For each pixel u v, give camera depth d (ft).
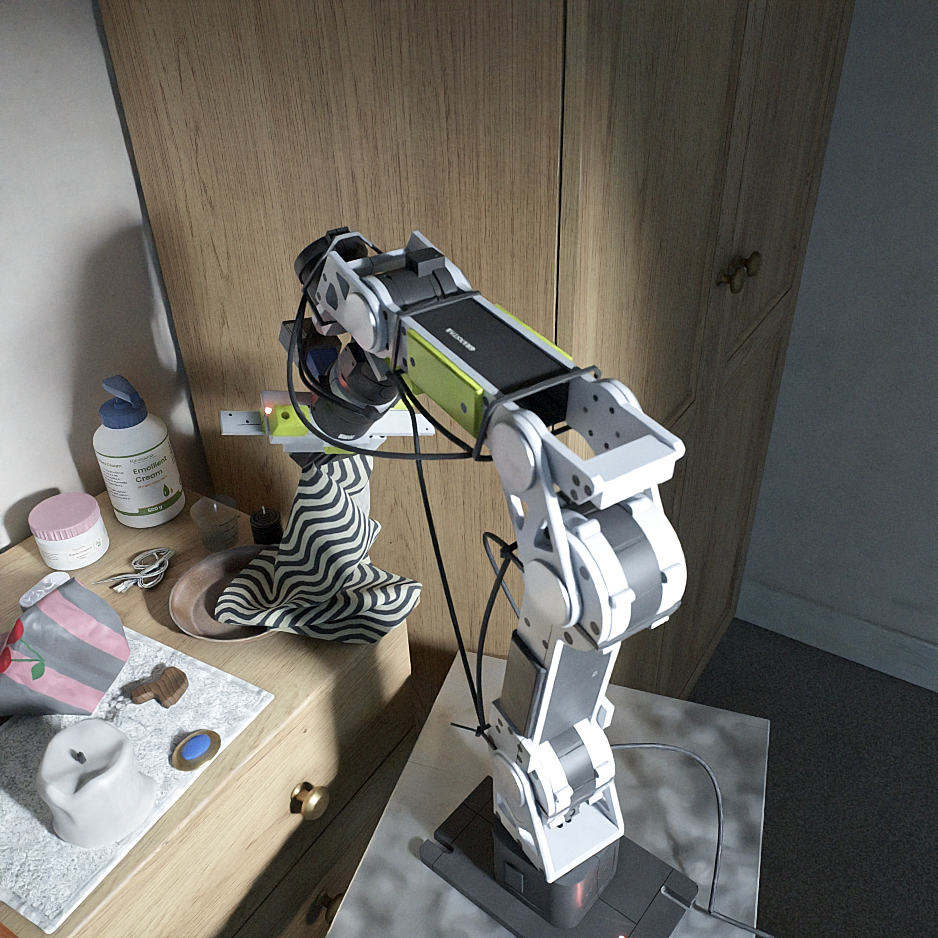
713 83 3.085
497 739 2.261
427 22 2.394
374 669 3.087
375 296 1.982
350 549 2.930
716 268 3.663
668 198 3.042
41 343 3.305
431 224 2.722
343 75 2.629
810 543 6.261
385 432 2.637
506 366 1.783
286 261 3.158
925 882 5.101
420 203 2.706
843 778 5.688
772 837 5.362
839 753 5.846
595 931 2.347
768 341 4.885
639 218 2.876
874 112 4.723
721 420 4.609
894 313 5.175
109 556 3.307
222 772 2.499
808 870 5.181
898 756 5.814
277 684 2.763
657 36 2.588
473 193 2.583
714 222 3.503
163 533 3.413
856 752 5.849
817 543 6.229
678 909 2.390
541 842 2.192
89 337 3.471
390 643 3.130
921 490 5.617
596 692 2.107
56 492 3.551
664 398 3.668
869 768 5.744
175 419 3.968
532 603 1.836
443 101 2.487
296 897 3.092
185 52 2.930
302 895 3.124
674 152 2.965
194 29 2.860
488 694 3.069
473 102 2.436
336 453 2.607
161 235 3.476
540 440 1.585
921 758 5.796
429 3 2.363
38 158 3.089
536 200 2.479
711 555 5.393
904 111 4.644
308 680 2.773
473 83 2.408
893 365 5.327
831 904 5.010
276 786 2.775
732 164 3.441
